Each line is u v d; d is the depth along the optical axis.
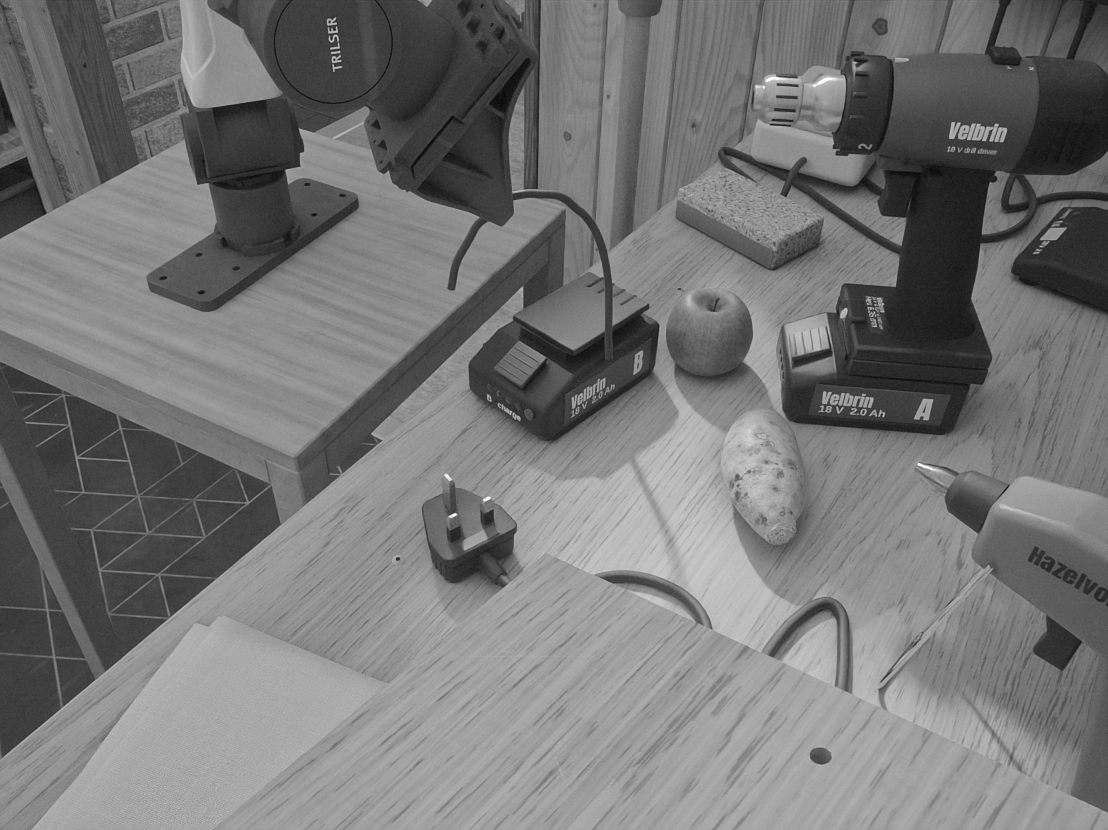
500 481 0.659
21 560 1.808
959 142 0.572
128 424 2.085
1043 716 0.537
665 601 0.589
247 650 0.549
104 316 0.786
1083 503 0.435
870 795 0.236
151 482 1.962
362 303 0.808
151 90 2.256
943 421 0.696
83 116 1.986
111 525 1.876
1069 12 0.945
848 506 0.650
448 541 0.587
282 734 0.511
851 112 0.574
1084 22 0.884
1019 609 0.591
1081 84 0.558
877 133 0.577
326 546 0.613
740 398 0.729
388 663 0.552
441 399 0.719
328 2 0.395
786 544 0.624
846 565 0.613
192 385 0.727
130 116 2.235
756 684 0.270
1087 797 0.484
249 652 0.548
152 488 1.950
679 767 0.251
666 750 0.256
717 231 0.882
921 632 0.568
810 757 0.250
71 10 1.874
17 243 0.861
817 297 0.828
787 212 0.870
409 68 0.491
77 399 2.140
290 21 0.394
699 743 0.256
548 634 0.299
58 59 1.933
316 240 0.877
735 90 1.178
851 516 0.644
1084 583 0.428
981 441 0.700
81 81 1.945
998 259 0.879
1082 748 0.474
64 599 1.058
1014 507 0.442
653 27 1.193
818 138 0.933
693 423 0.707
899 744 0.246
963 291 0.654
